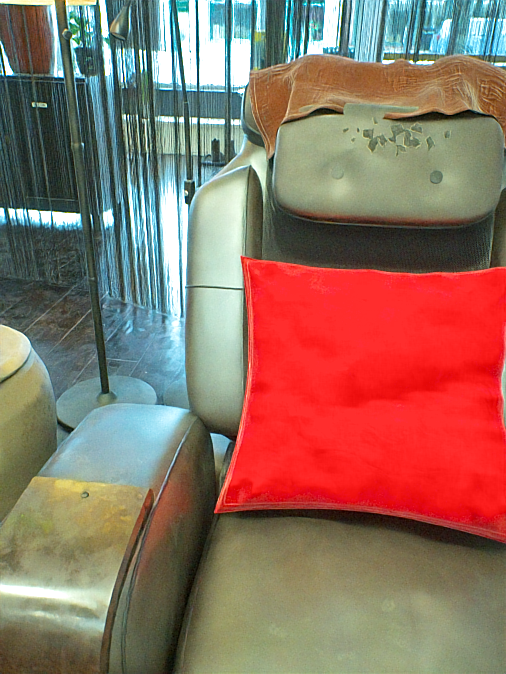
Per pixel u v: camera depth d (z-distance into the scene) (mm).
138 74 1789
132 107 1853
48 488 698
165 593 672
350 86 933
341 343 775
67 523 650
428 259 953
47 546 624
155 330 2030
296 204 885
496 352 790
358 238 966
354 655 659
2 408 1013
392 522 835
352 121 874
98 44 1827
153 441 823
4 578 597
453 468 739
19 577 597
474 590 739
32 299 2244
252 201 952
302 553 782
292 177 884
